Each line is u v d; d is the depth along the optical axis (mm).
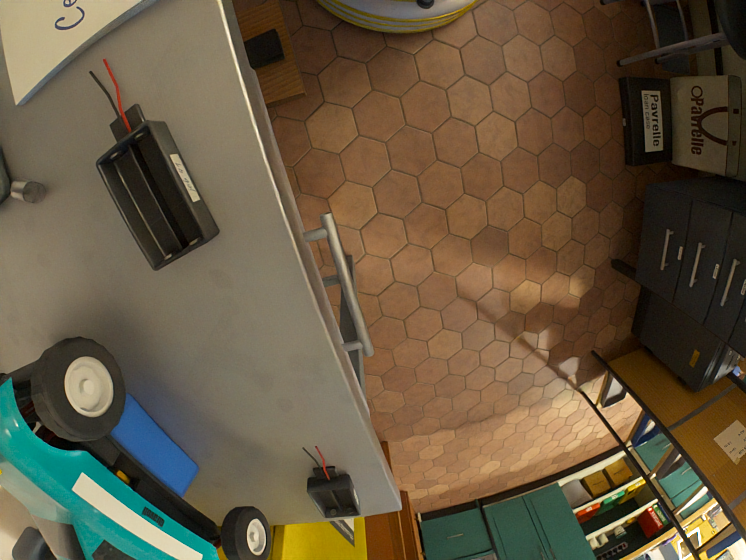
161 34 110
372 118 882
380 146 928
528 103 867
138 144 136
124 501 158
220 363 218
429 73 817
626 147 922
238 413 245
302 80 793
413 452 1713
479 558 1695
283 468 289
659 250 863
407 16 593
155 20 105
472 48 775
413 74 817
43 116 115
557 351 1422
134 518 159
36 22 77
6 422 99
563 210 1065
